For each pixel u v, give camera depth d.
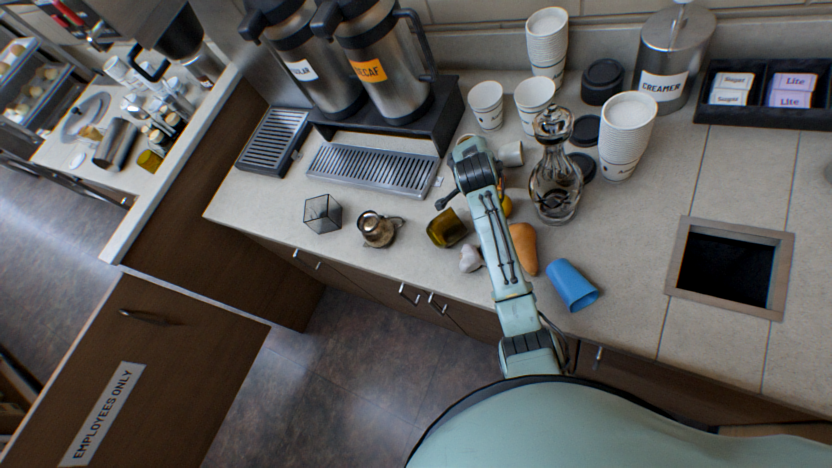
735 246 1.084
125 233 1.208
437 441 0.139
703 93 0.798
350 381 1.842
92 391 1.243
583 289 0.723
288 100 1.323
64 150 1.939
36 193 3.952
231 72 1.385
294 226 1.156
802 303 0.646
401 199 1.050
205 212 1.342
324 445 1.759
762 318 0.658
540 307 0.799
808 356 0.616
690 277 1.329
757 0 0.736
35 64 2.437
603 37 0.902
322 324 2.032
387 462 1.629
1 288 3.414
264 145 1.321
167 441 1.523
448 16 1.042
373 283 1.327
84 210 3.448
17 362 2.875
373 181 1.082
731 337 0.662
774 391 0.614
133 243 1.225
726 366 0.649
